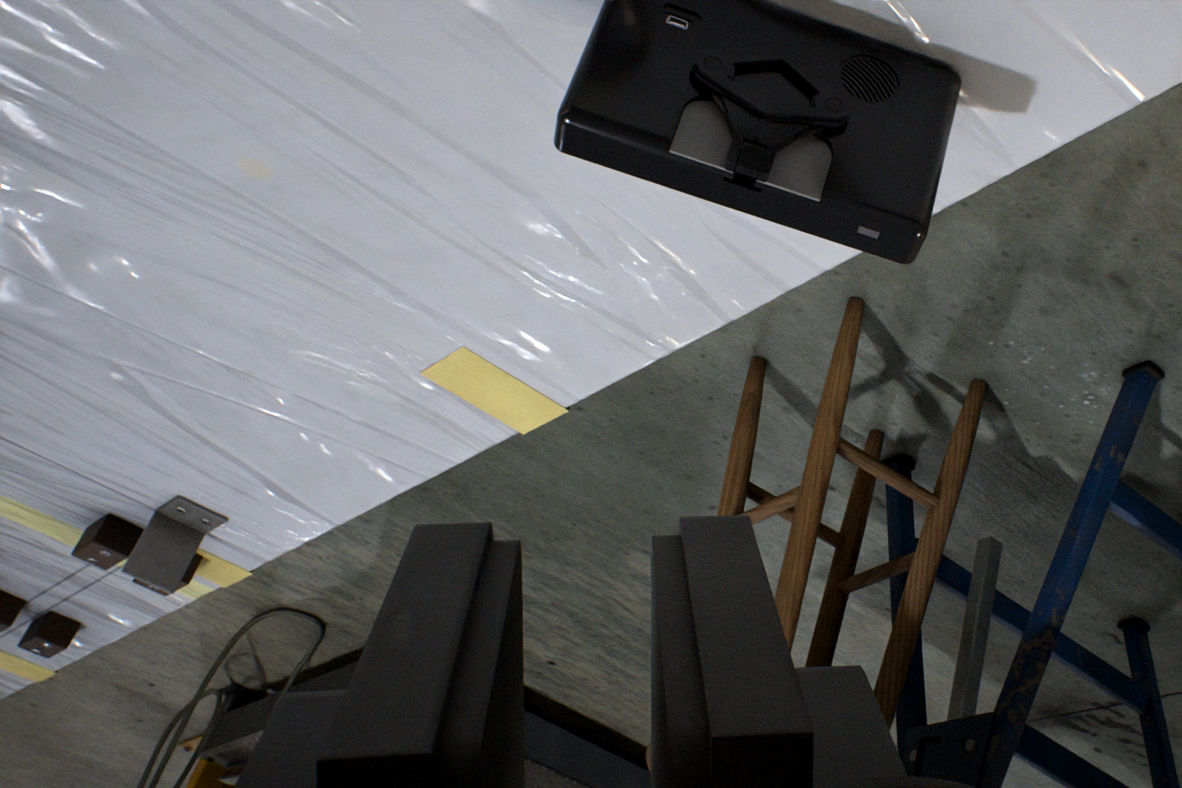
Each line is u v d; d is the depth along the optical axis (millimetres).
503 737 94
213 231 801
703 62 558
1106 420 2091
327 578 3106
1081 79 590
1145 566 2391
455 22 637
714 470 2431
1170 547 1985
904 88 583
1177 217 1738
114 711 4081
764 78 566
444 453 948
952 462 1995
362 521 2855
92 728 4237
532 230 742
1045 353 1996
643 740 3509
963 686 1901
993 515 2363
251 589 3230
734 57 563
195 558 1150
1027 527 2370
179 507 1084
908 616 1874
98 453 1045
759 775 77
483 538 106
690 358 2181
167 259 832
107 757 4438
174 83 710
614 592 2888
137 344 914
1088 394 2050
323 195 755
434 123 692
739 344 2126
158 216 800
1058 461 2199
